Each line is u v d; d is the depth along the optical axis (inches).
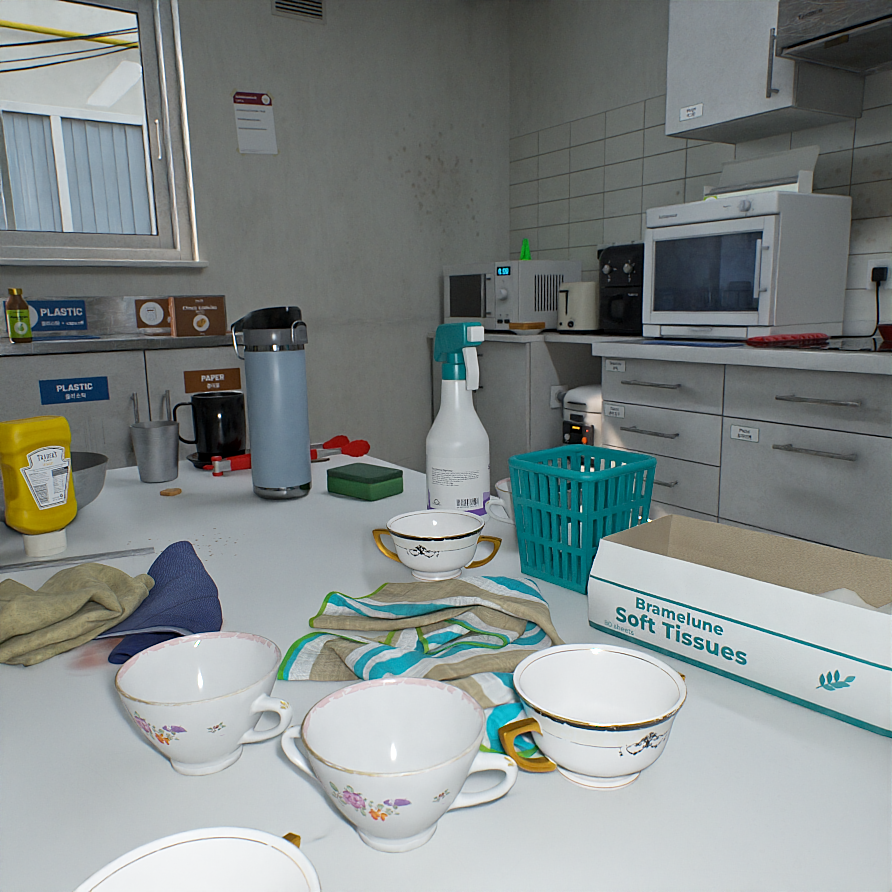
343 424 131.15
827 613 19.59
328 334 127.39
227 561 32.40
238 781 17.60
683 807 16.42
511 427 121.13
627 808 16.41
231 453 50.54
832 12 75.71
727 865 14.78
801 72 83.63
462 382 35.62
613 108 120.80
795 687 20.27
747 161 96.77
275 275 121.18
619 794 16.86
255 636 19.65
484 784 17.28
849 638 19.20
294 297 123.35
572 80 127.22
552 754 16.79
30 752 18.99
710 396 84.32
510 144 141.31
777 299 84.73
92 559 32.75
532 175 137.43
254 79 115.45
